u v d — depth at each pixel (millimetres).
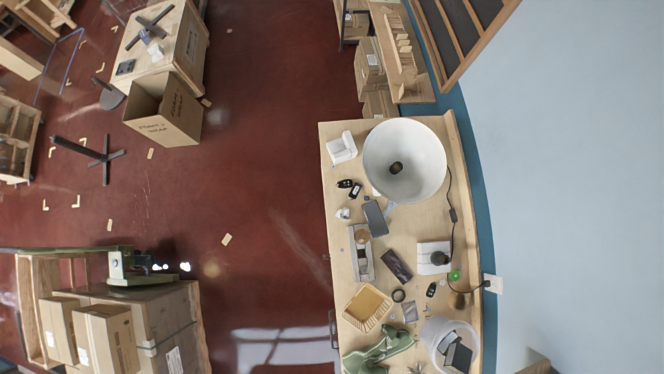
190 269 1816
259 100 2083
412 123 846
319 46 2190
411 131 883
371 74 1697
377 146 920
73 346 936
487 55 711
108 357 855
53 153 2030
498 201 773
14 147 1667
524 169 630
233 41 2220
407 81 1184
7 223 1861
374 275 918
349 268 962
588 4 291
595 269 371
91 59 2271
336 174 1033
